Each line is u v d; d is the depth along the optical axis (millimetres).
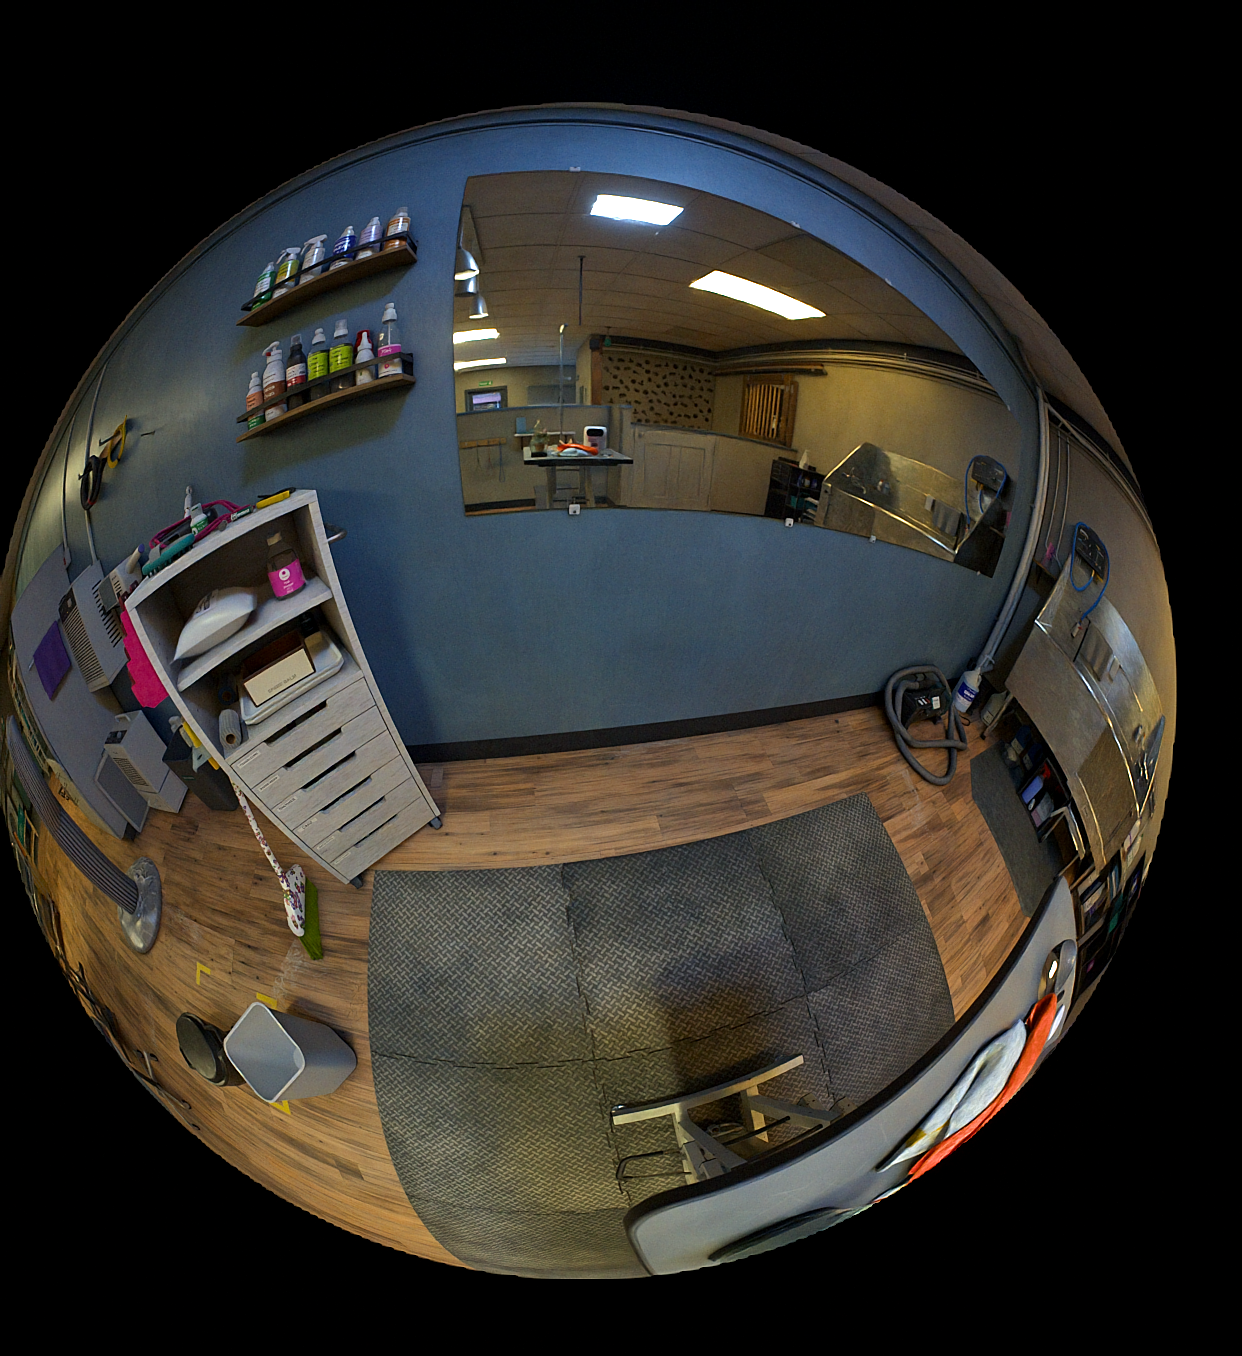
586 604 992
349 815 798
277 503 423
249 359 321
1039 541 849
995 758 1199
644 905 936
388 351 421
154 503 421
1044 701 811
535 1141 378
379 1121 333
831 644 1229
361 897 898
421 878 969
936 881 825
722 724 1426
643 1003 715
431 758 1308
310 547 572
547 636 1042
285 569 517
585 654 1104
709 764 1333
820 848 1025
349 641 641
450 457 677
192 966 460
